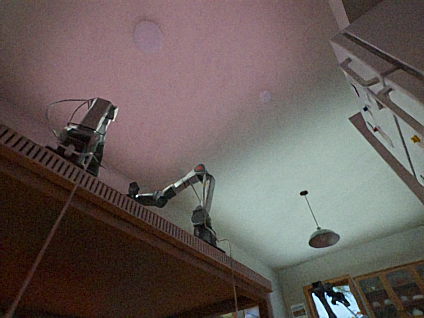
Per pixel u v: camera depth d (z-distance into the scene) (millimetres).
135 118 2569
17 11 1885
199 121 2611
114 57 2132
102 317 1231
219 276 806
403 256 4085
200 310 1147
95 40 2033
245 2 1867
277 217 3899
